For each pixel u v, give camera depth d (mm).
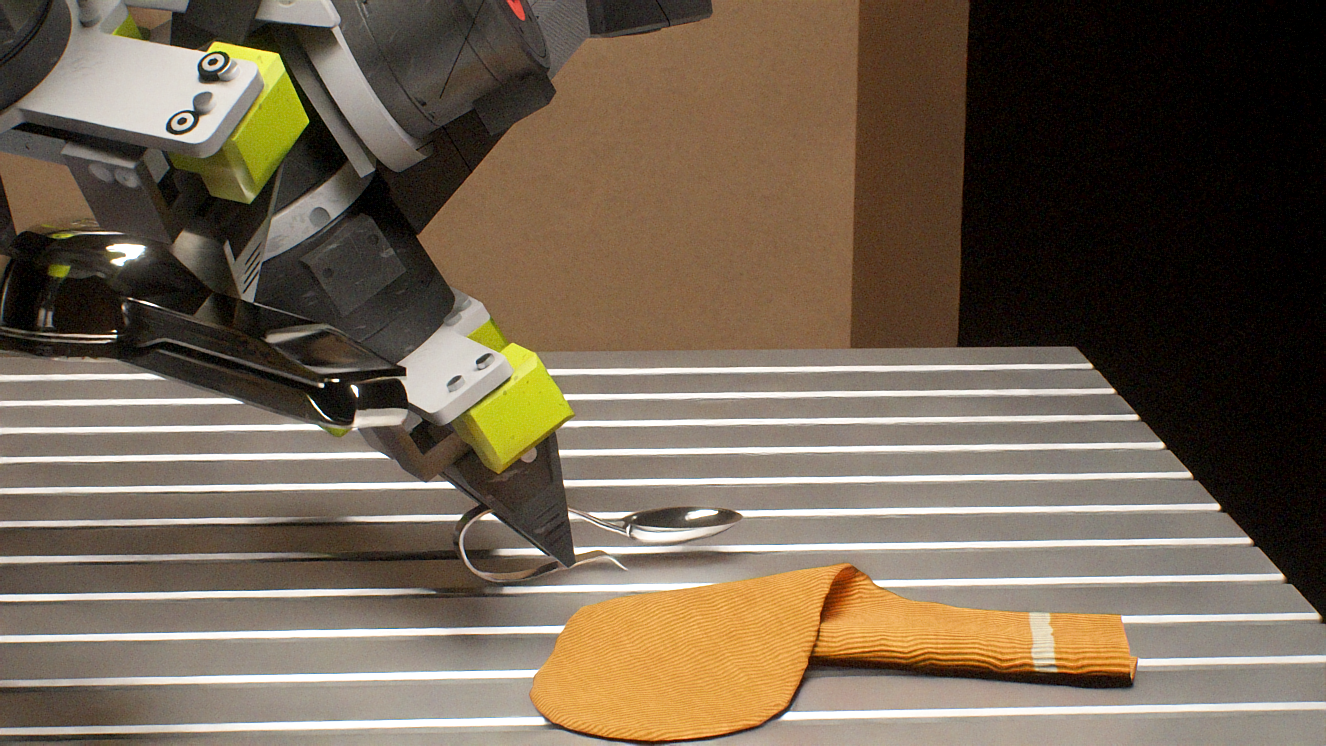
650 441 1271
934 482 1228
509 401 1001
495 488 1066
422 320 1047
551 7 1073
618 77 2449
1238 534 1161
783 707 978
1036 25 1805
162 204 834
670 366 1386
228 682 1004
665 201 2474
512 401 1001
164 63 830
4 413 1300
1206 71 1441
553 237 2473
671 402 1328
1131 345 1587
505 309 2483
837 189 2482
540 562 1120
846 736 961
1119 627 1029
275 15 991
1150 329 1548
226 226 865
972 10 1994
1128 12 1587
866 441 1274
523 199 2464
